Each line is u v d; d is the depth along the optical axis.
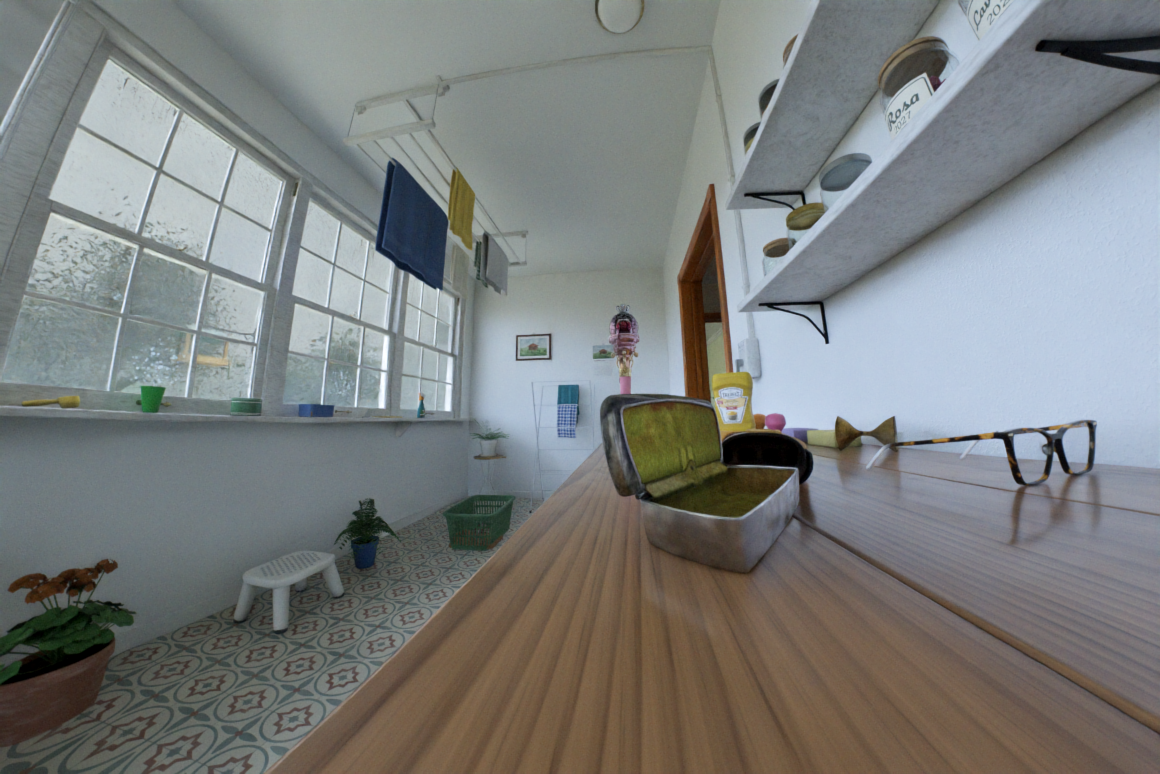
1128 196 0.200
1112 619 0.062
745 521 0.129
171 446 1.101
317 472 1.805
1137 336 0.201
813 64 0.464
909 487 0.243
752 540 0.132
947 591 0.096
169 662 0.831
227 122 1.309
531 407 3.710
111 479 0.890
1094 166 0.220
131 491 0.947
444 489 3.178
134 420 0.980
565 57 1.461
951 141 0.267
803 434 0.679
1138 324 0.200
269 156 1.560
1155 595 0.068
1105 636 0.058
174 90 1.093
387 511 2.369
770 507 0.155
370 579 1.644
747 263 1.200
